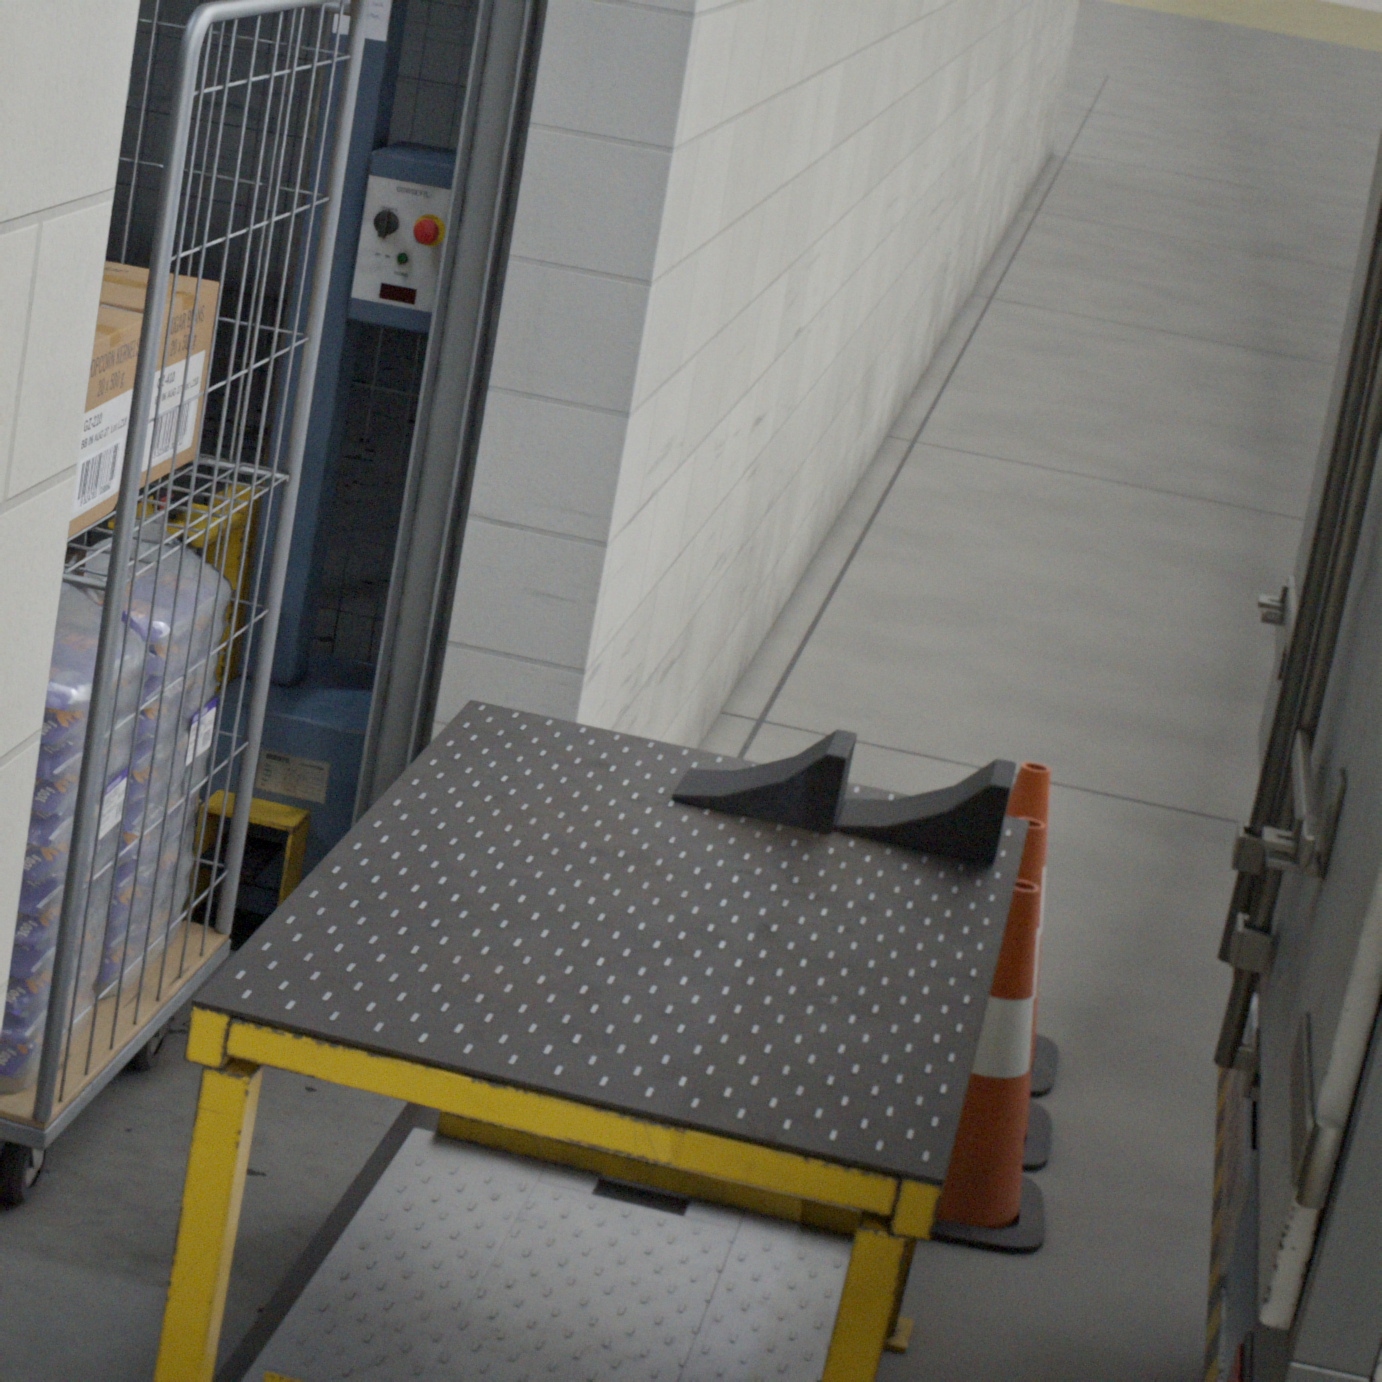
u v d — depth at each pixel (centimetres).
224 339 1034.8
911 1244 416.0
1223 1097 397.3
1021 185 1634.7
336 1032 314.1
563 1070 311.6
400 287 529.0
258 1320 364.0
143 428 392.9
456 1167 409.1
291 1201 441.7
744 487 656.3
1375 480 320.8
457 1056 311.9
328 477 547.9
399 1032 316.0
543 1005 327.4
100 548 448.4
